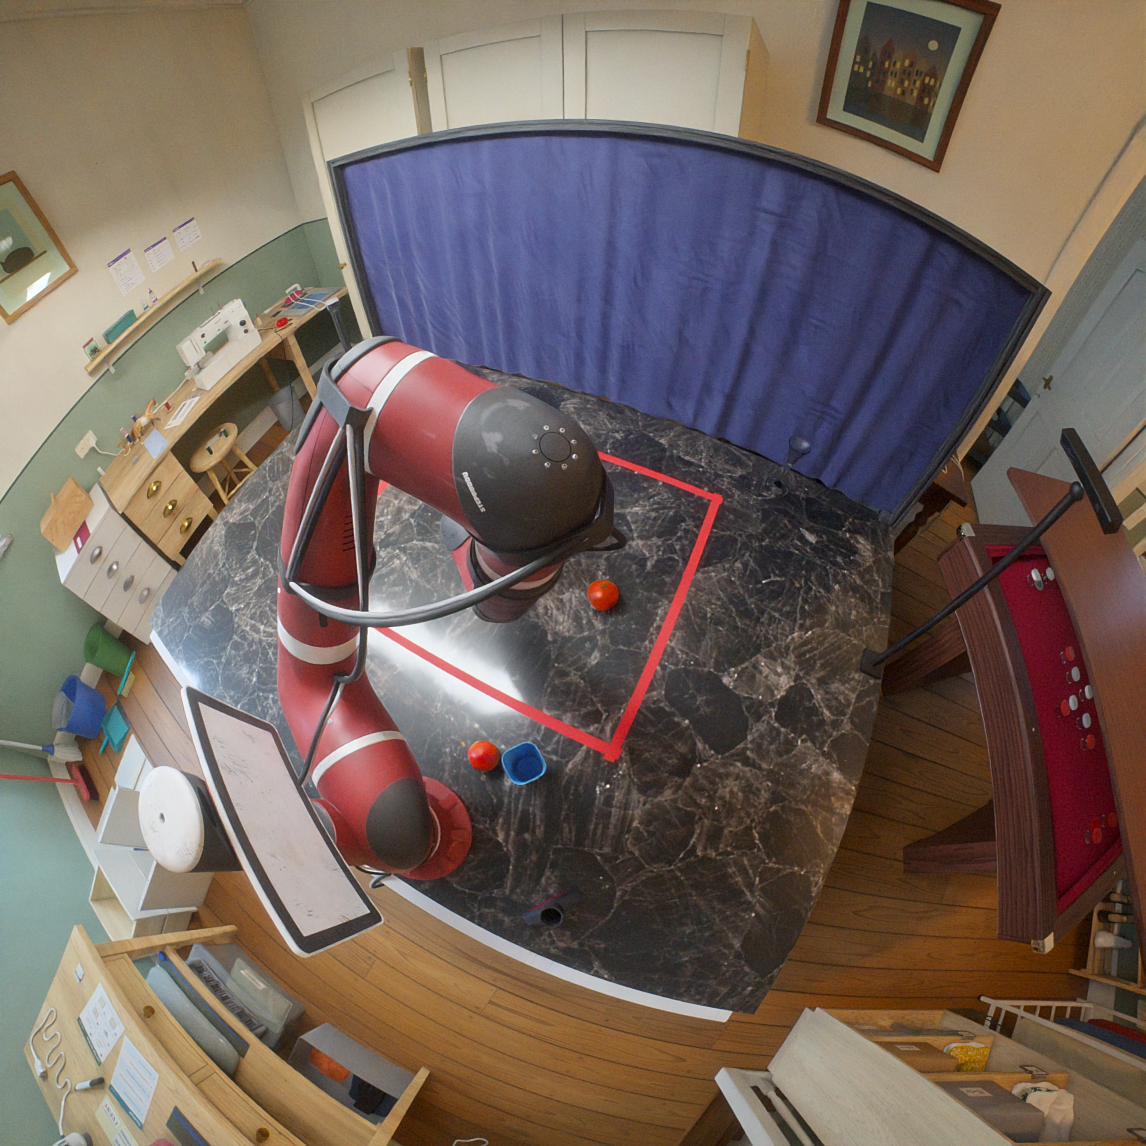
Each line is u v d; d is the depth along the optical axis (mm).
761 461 1141
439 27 613
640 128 523
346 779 404
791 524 1035
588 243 851
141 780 1207
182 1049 294
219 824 219
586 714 818
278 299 1914
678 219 709
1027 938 370
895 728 1418
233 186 1115
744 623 905
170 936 624
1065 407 1067
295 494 310
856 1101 346
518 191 774
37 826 651
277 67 706
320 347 2448
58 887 542
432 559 989
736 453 1153
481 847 689
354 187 842
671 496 1073
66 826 827
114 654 1403
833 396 887
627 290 923
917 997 747
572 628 906
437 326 1276
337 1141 328
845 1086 413
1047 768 598
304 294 1871
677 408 1174
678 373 1071
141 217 777
